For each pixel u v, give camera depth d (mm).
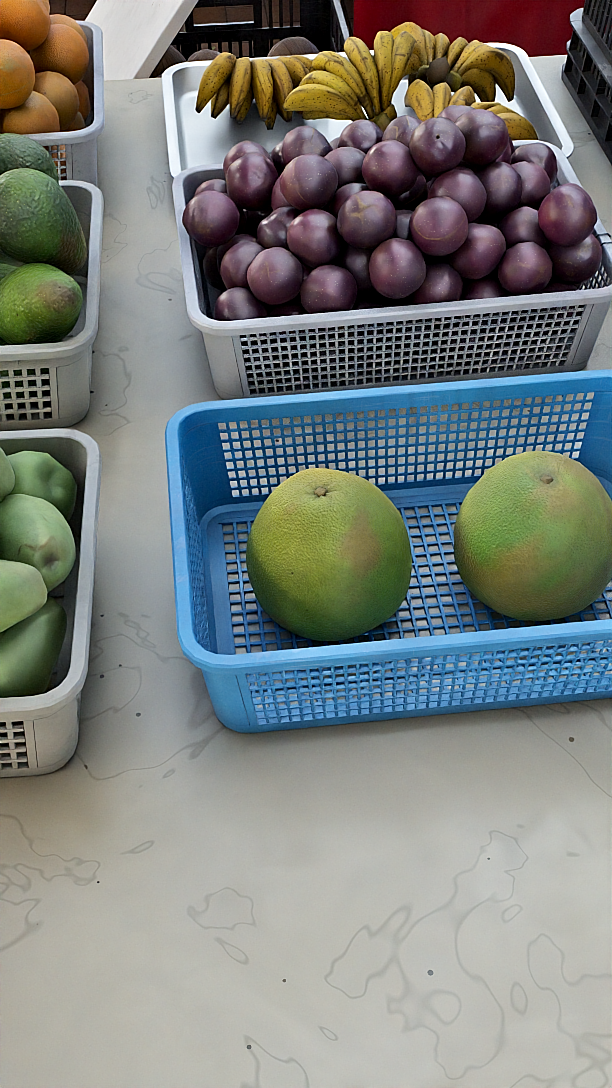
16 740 990
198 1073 870
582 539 1061
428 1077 867
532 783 1027
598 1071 869
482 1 2959
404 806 1013
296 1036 887
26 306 1227
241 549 1207
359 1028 890
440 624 1140
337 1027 891
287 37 2507
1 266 1339
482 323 1322
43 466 1107
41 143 1525
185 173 1461
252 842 992
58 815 1011
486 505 1083
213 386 1379
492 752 1048
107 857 985
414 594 1165
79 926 946
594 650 1117
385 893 961
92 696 1092
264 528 1073
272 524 1065
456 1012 898
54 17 1676
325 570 1046
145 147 1733
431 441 1225
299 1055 878
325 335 1297
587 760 1042
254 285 1279
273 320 1266
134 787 1028
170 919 949
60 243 1264
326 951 930
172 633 1139
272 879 970
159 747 1055
